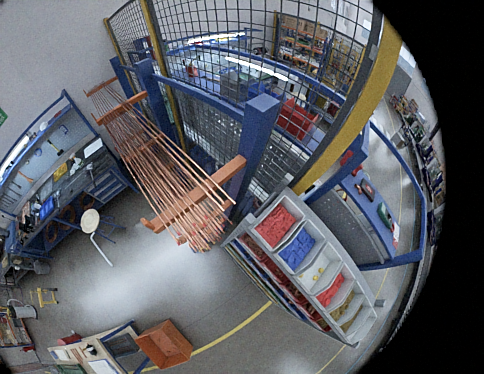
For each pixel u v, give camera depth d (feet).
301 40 4.818
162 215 1.537
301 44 4.925
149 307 4.699
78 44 2.927
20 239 4.105
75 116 4.771
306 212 1.496
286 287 1.667
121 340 3.485
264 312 3.906
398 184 3.797
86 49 3.272
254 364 2.582
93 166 5.120
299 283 1.088
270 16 5.296
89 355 1.820
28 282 5.292
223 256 5.384
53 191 5.017
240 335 3.583
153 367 3.030
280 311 3.745
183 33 4.776
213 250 5.568
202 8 3.937
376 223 0.942
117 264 5.772
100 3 2.069
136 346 3.291
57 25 1.822
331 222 1.871
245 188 2.649
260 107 1.086
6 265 3.464
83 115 5.035
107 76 4.622
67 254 6.231
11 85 2.059
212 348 3.447
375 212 1.015
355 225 1.349
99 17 2.541
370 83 0.342
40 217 4.326
